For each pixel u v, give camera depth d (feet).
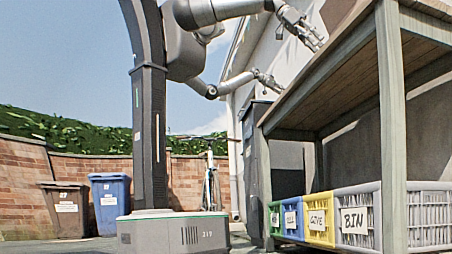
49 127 16.975
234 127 17.032
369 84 4.165
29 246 10.778
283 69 8.955
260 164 6.743
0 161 15.354
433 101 3.835
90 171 16.537
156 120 4.090
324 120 5.755
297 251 6.317
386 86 2.363
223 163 20.007
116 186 14.979
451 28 2.666
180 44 4.128
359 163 5.530
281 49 9.031
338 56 3.082
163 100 4.158
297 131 6.324
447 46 2.689
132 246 3.919
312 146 7.394
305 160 7.862
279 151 6.921
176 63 4.246
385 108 2.398
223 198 20.130
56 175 15.934
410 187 2.691
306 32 3.323
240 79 5.852
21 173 15.435
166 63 4.289
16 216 15.529
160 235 3.915
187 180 19.080
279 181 6.959
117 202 15.104
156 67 4.020
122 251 4.115
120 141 18.433
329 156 6.603
